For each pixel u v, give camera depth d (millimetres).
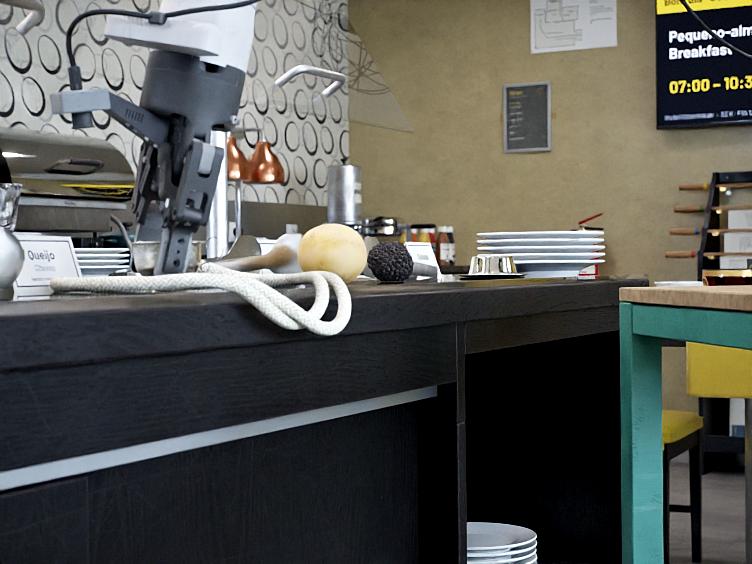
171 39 977
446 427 1367
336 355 1143
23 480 839
